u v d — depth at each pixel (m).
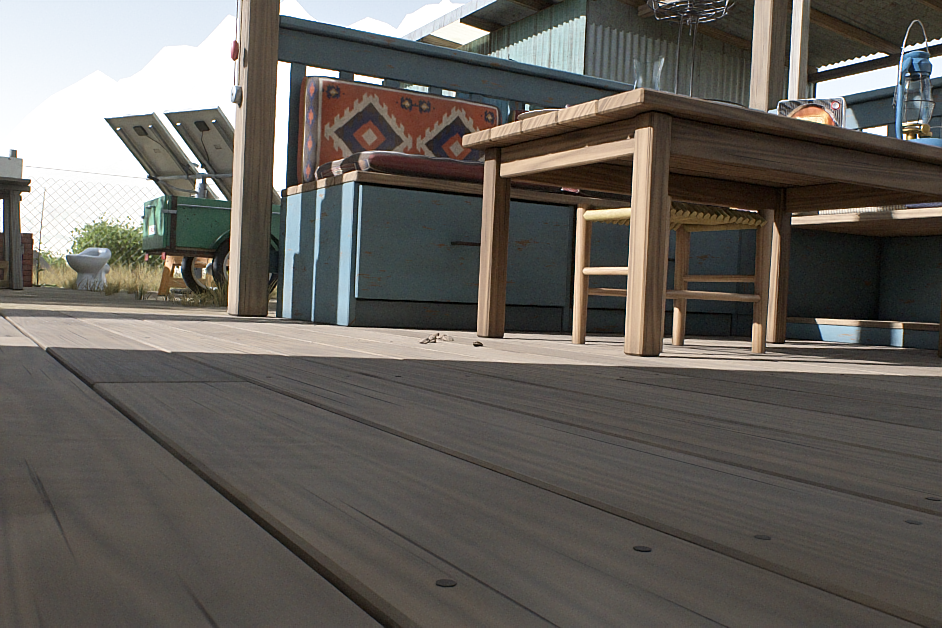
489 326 2.032
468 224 2.452
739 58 8.103
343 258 2.340
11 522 0.335
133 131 8.607
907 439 0.673
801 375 1.299
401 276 2.359
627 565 0.318
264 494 0.402
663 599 0.283
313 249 2.535
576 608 0.271
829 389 1.078
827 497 0.450
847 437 0.669
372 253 2.316
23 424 0.558
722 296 1.832
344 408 0.707
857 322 2.747
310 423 0.621
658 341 1.598
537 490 0.436
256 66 2.728
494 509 0.393
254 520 0.379
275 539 0.328
